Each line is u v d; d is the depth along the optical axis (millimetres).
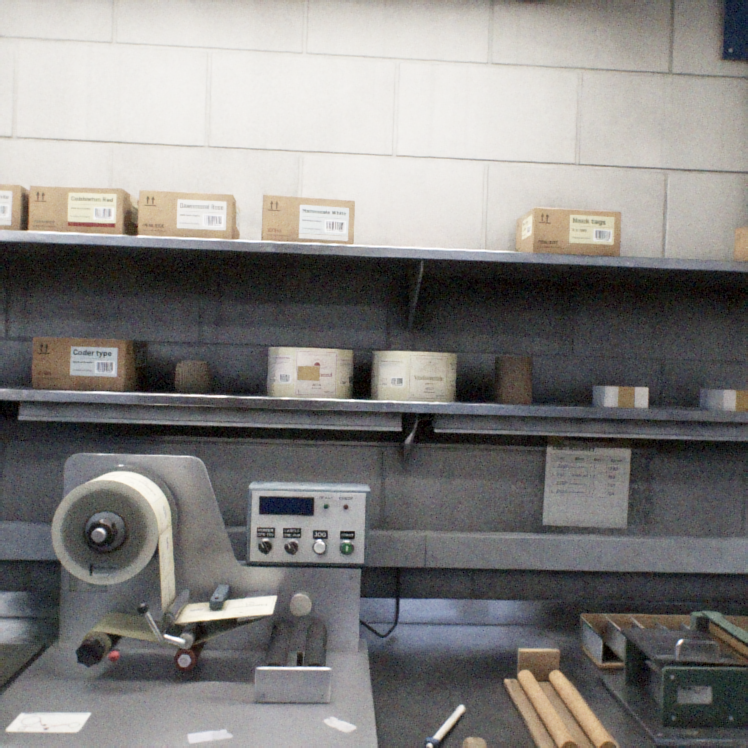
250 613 1352
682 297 1817
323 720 1203
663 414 1551
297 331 1769
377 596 1769
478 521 1795
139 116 1746
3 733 1127
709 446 1824
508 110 1792
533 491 1802
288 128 1765
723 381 1824
